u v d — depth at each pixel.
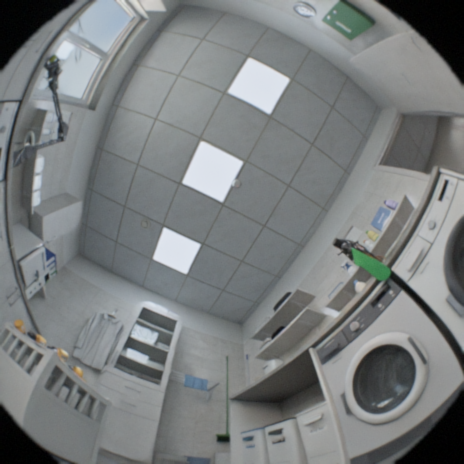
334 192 2.188
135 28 1.031
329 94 1.657
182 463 0.721
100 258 2.629
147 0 0.590
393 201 1.159
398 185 1.256
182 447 1.026
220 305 2.979
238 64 1.560
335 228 2.030
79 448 0.166
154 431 0.912
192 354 2.215
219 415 1.551
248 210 2.311
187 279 2.758
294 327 1.628
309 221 2.363
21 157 0.567
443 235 0.427
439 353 0.252
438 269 0.417
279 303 2.020
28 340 0.318
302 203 2.262
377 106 1.631
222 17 1.214
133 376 1.302
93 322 1.765
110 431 0.710
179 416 1.369
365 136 1.842
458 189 0.349
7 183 0.503
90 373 1.284
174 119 1.846
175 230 2.435
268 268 2.669
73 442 0.167
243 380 2.151
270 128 1.893
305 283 2.133
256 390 1.204
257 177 2.139
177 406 1.473
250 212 2.321
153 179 2.141
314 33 1.056
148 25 1.076
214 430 1.345
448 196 0.413
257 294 2.878
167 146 1.979
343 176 2.094
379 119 1.674
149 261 2.632
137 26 1.018
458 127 0.874
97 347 1.565
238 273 2.705
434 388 0.171
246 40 1.398
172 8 1.037
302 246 2.530
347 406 0.475
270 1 0.762
